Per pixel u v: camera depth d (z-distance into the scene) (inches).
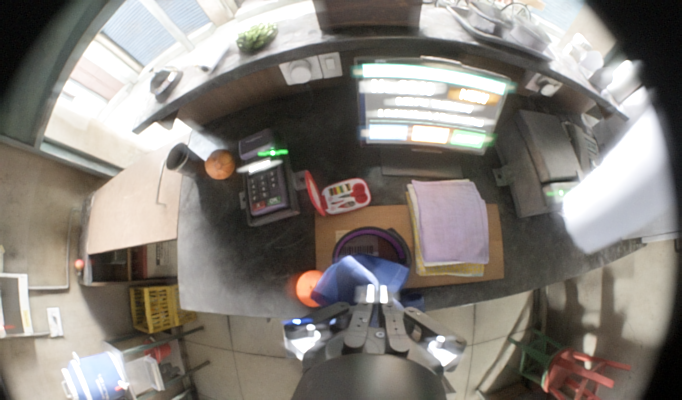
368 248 14.07
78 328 22.57
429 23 6.92
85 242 24.80
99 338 27.99
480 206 12.19
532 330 36.11
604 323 13.17
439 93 8.68
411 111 10.19
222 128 18.09
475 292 12.38
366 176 14.74
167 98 10.15
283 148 14.96
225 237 16.49
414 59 7.35
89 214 25.24
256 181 14.47
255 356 52.36
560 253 10.65
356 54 12.27
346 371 2.58
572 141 8.47
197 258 16.93
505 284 11.86
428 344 4.77
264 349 52.07
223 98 15.67
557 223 10.94
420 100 9.40
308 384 2.68
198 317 57.26
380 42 7.80
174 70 9.30
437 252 12.35
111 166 30.16
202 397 54.77
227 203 16.80
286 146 15.72
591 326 16.89
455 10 6.27
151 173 20.08
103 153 26.29
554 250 10.87
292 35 8.46
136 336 39.27
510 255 11.98
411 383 2.22
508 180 11.99
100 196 24.21
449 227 12.48
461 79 7.47
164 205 18.38
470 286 12.51
